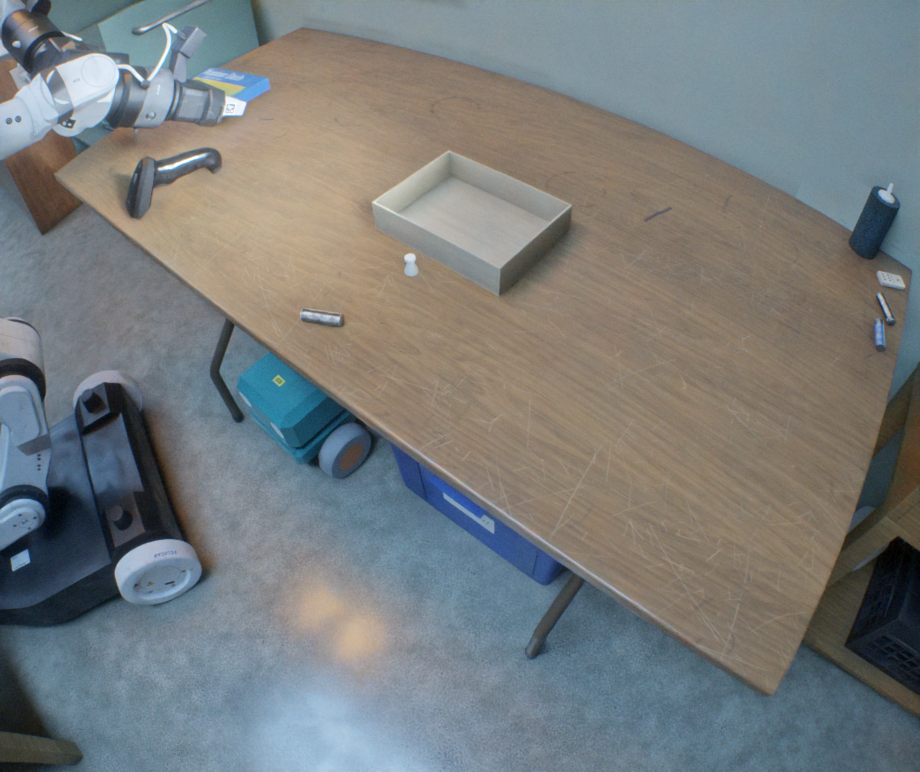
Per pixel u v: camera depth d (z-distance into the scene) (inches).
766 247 28.97
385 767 40.84
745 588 19.03
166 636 46.82
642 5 29.53
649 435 22.78
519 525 20.96
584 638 46.39
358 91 39.53
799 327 25.74
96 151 38.61
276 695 44.20
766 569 19.35
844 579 41.09
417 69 41.30
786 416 22.97
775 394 23.62
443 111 37.12
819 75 25.15
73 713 41.76
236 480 55.77
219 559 51.16
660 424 23.04
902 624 31.37
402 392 24.33
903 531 25.01
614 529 20.66
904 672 34.26
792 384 23.88
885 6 20.22
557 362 24.93
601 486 21.64
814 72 25.25
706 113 32.33
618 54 33.37
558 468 22.14
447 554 51.15
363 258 28.95
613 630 46.61
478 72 40.63
